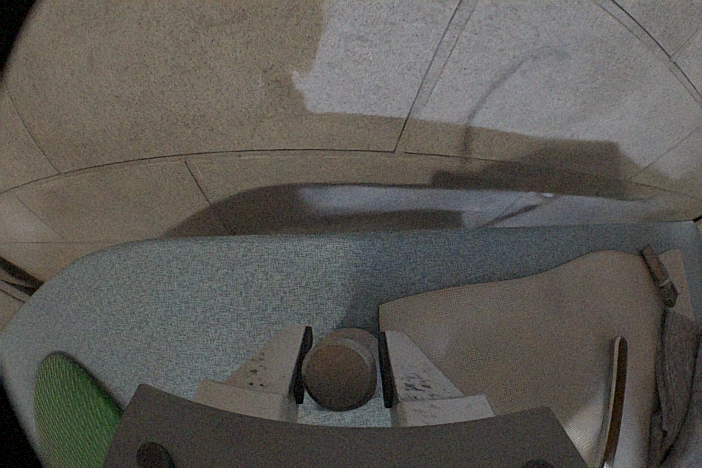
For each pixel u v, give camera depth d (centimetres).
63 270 6.4
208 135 17.5
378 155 25.7
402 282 14.6
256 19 10.9
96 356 6.2
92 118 9.5
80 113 8.2
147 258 9.8
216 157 20.1
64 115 6.9
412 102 20.2
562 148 29.3
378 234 15.4
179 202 24.0
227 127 17.6
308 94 17.3
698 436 12.3
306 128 20.3
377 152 25.3
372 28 13.7
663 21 12.5
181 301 10.0
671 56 15.8
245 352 10.4
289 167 24.3
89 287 7.3
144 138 14.5
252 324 11.1
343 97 18.4
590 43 15.8
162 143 16.0
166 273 10.1
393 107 20.4
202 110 15.1
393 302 13.9
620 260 21.8
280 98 16.9
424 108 21.1
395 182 30.8
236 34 11.2
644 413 16.1
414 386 6.5
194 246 11.3
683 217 86.7
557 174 35.2
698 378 16.3
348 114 20.1
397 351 8.0
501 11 13.6
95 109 9.2
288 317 11.9
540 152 29.6
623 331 18.7
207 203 25.9
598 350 17.1
